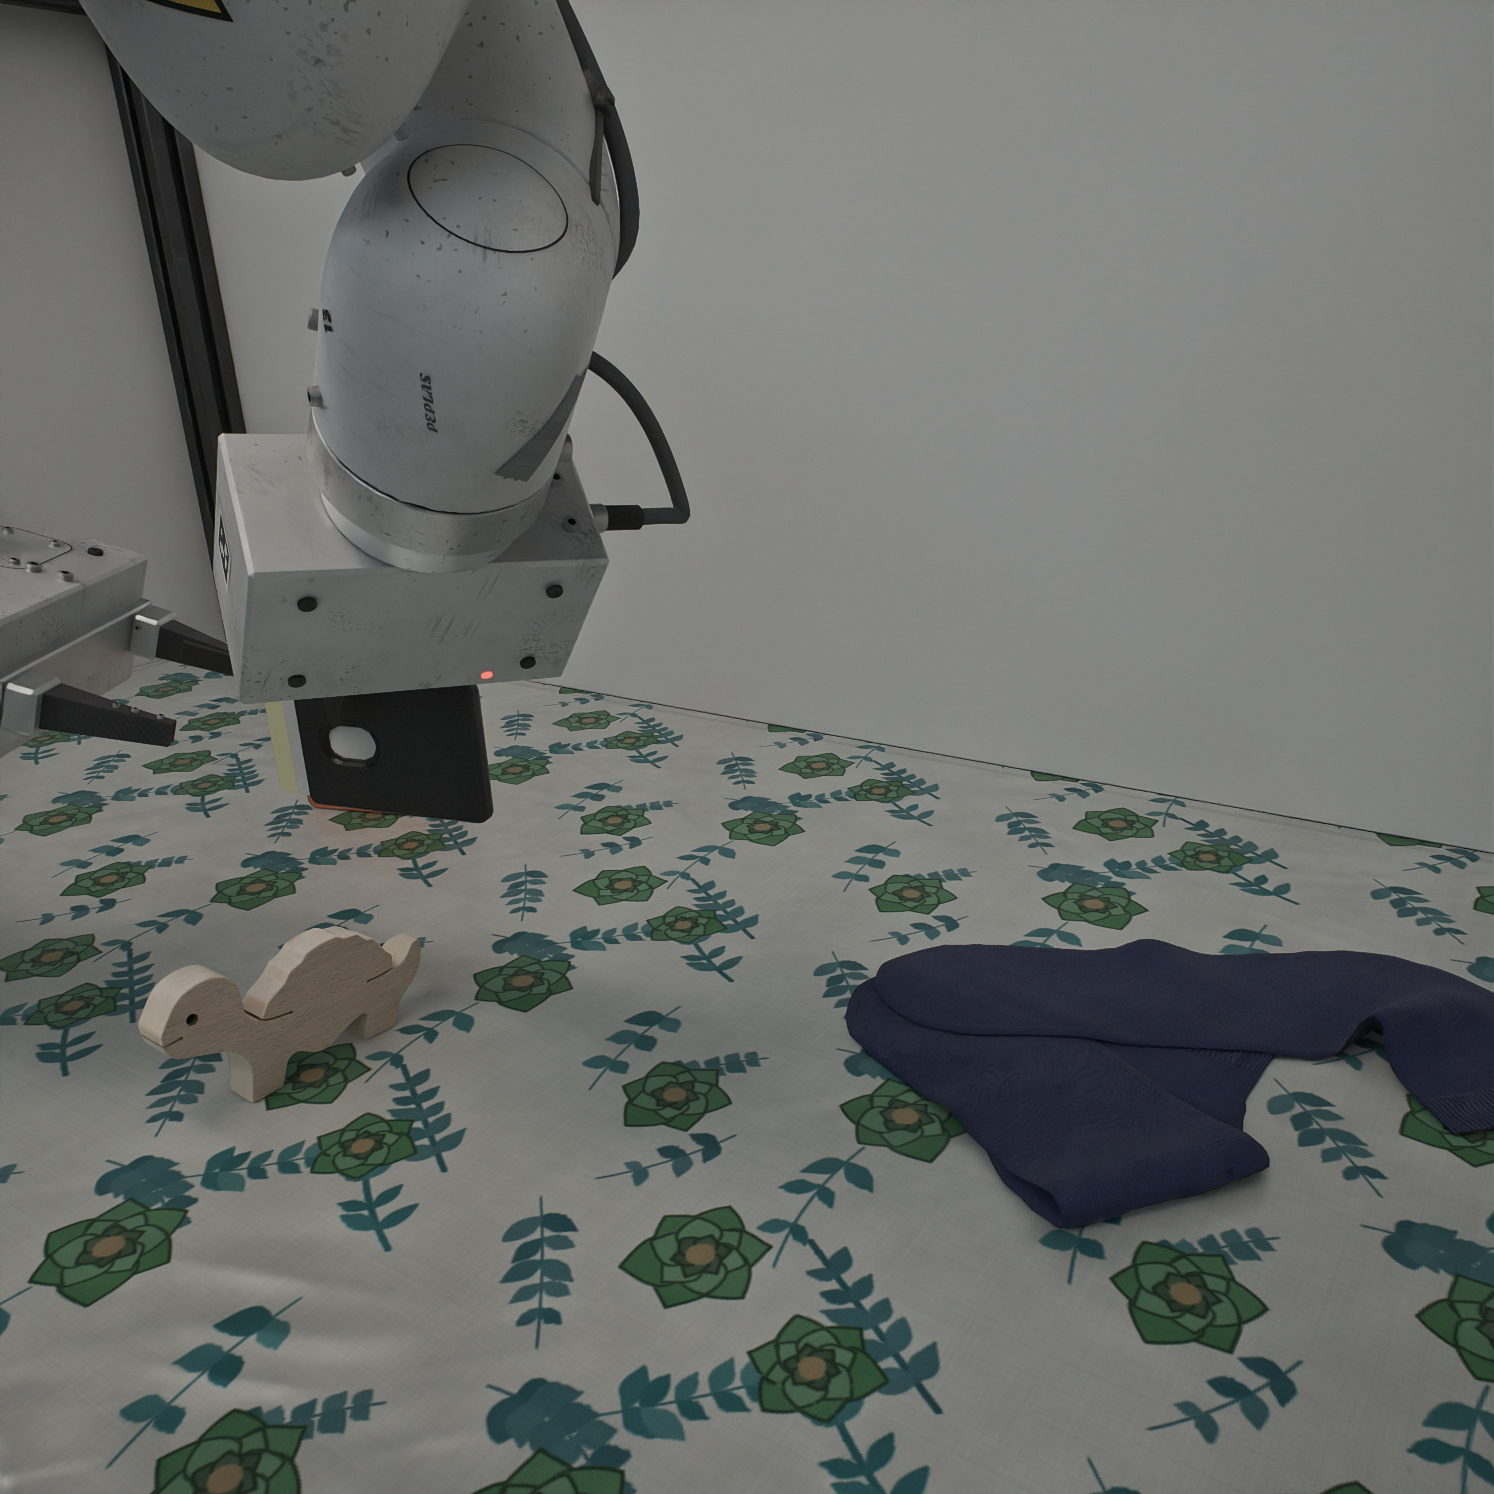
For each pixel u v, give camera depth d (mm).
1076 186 733
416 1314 431
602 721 1004
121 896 745
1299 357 696
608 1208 475
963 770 872
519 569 440
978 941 650
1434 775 723
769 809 823
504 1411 393
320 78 286
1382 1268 432
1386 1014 534
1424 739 720
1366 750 739
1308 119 660
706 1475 369
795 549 917
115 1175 508
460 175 340
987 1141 495
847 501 881
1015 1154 487
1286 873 707
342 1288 444
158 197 1129
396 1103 543
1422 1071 528
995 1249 447
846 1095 534
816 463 885
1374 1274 430
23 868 789
